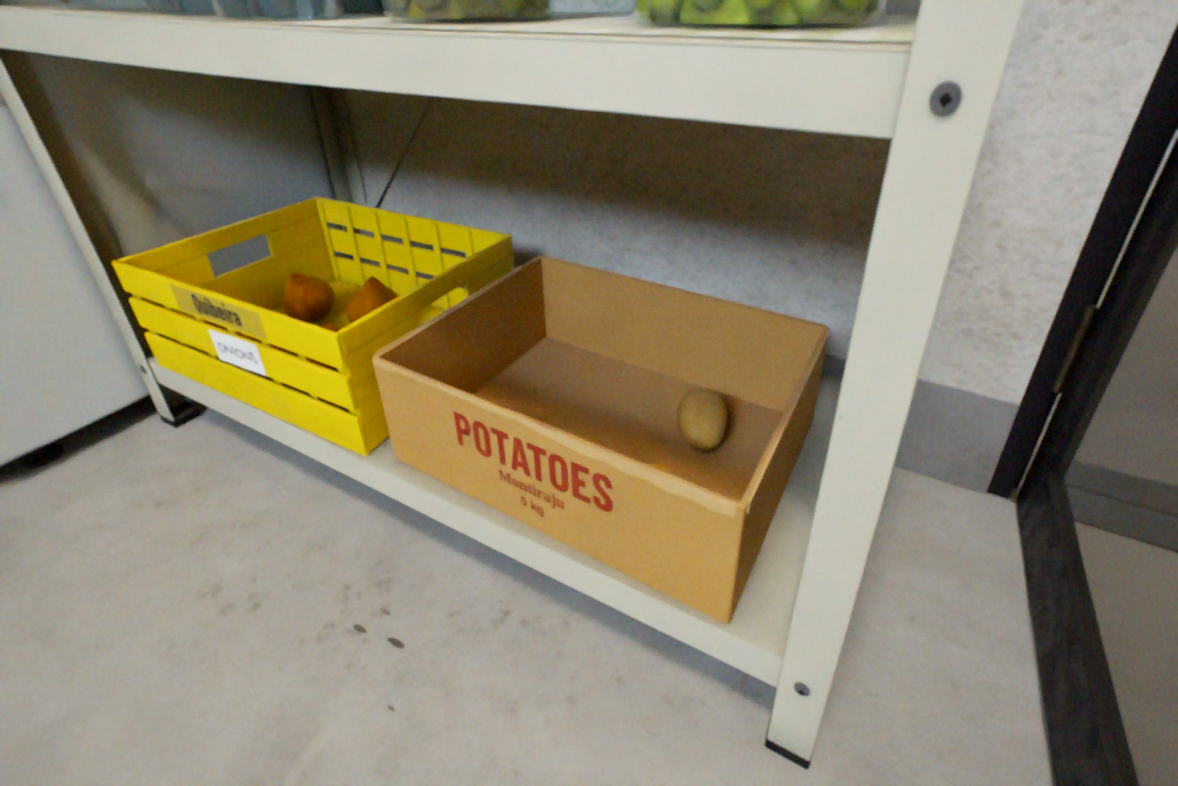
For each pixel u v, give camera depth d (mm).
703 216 733
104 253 730
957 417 679
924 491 707
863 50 242
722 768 456
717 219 725
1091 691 419
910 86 237
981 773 454
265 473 740
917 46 230
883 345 287
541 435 463
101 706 503
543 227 862
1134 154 514
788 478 568
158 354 740
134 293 697
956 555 627
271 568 618
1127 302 517
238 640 549
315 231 914
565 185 813
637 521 446
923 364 677
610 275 704
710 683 513
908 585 596
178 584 602
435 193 938
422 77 358
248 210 885
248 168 872
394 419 571
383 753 467
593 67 302
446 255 824
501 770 456
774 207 685
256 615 571
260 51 418
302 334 562
